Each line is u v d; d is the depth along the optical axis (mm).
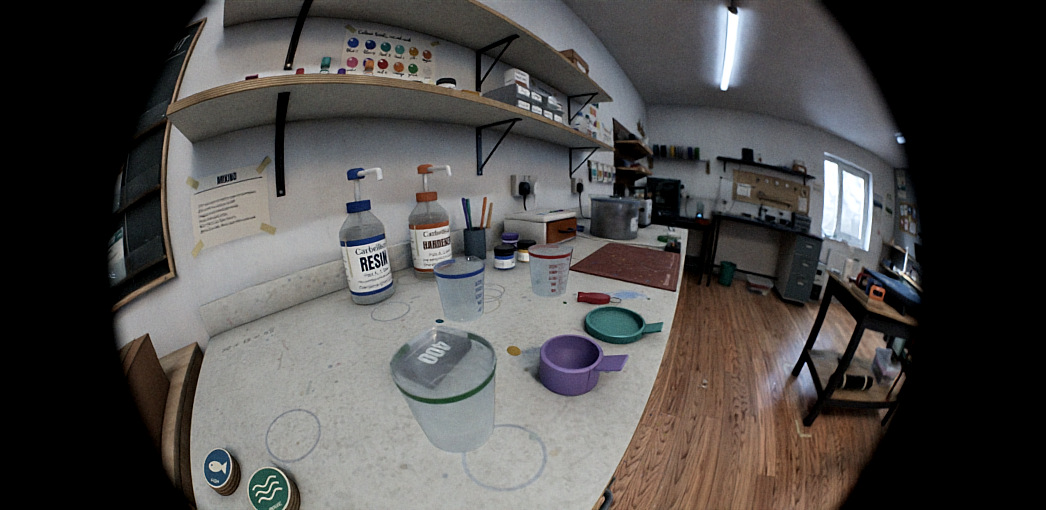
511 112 612
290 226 411
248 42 151
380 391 235
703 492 546
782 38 434
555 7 947
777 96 1217
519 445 182
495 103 553
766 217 2134
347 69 401
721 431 818
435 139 671
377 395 228
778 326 1511
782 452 492
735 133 2205
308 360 263
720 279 2573
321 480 113
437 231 534
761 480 434
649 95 2522
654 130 2948
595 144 1114
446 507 121
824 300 747
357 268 409
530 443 184
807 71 524
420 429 193
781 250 2101
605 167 1700
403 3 343
